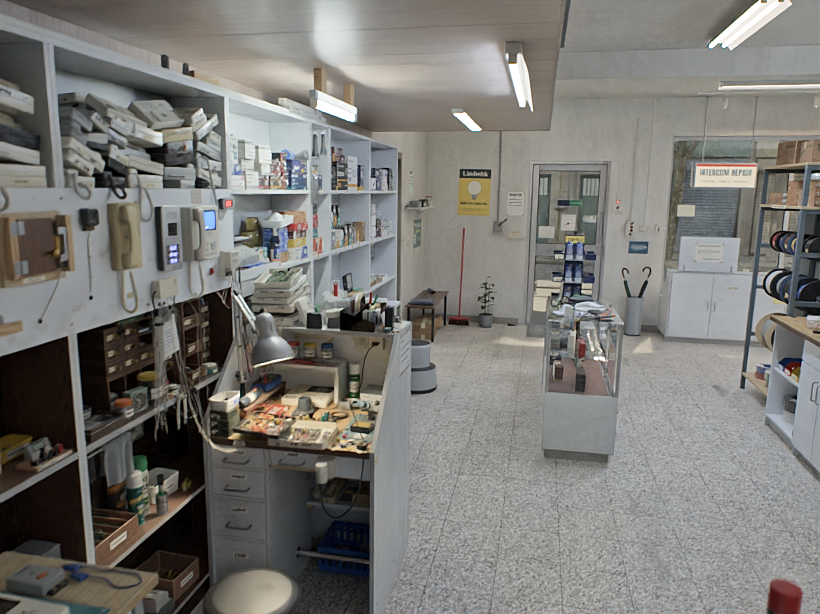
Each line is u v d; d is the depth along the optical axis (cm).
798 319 466.8
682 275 747.6
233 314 274.6
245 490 252.5
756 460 427.5
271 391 285.2
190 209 229.0
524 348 725.2
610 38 480.4
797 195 503.1
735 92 717.5
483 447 443.1
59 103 201.0
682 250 751.2
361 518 318.7
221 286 263.0
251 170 289.3
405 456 299.1
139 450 253.0
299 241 351.4
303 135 352.9
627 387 584.6
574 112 794.8
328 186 389.4
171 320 229.7
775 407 489.3
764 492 381.7
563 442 421.3
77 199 179.0
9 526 191.2
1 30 152.4
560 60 530.4
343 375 299.4
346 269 494.1
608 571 299.8
